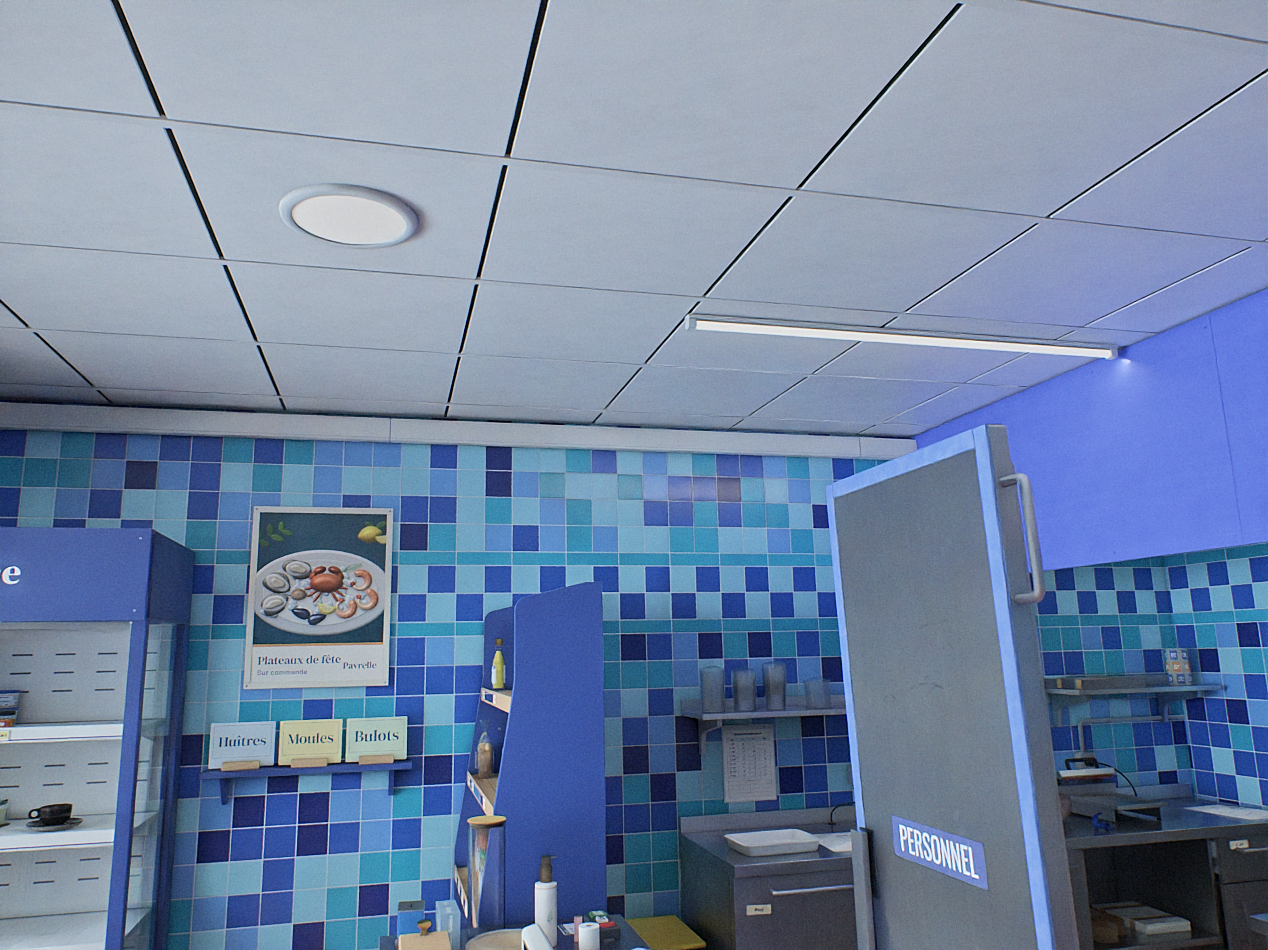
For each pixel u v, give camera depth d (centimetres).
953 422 386.1
